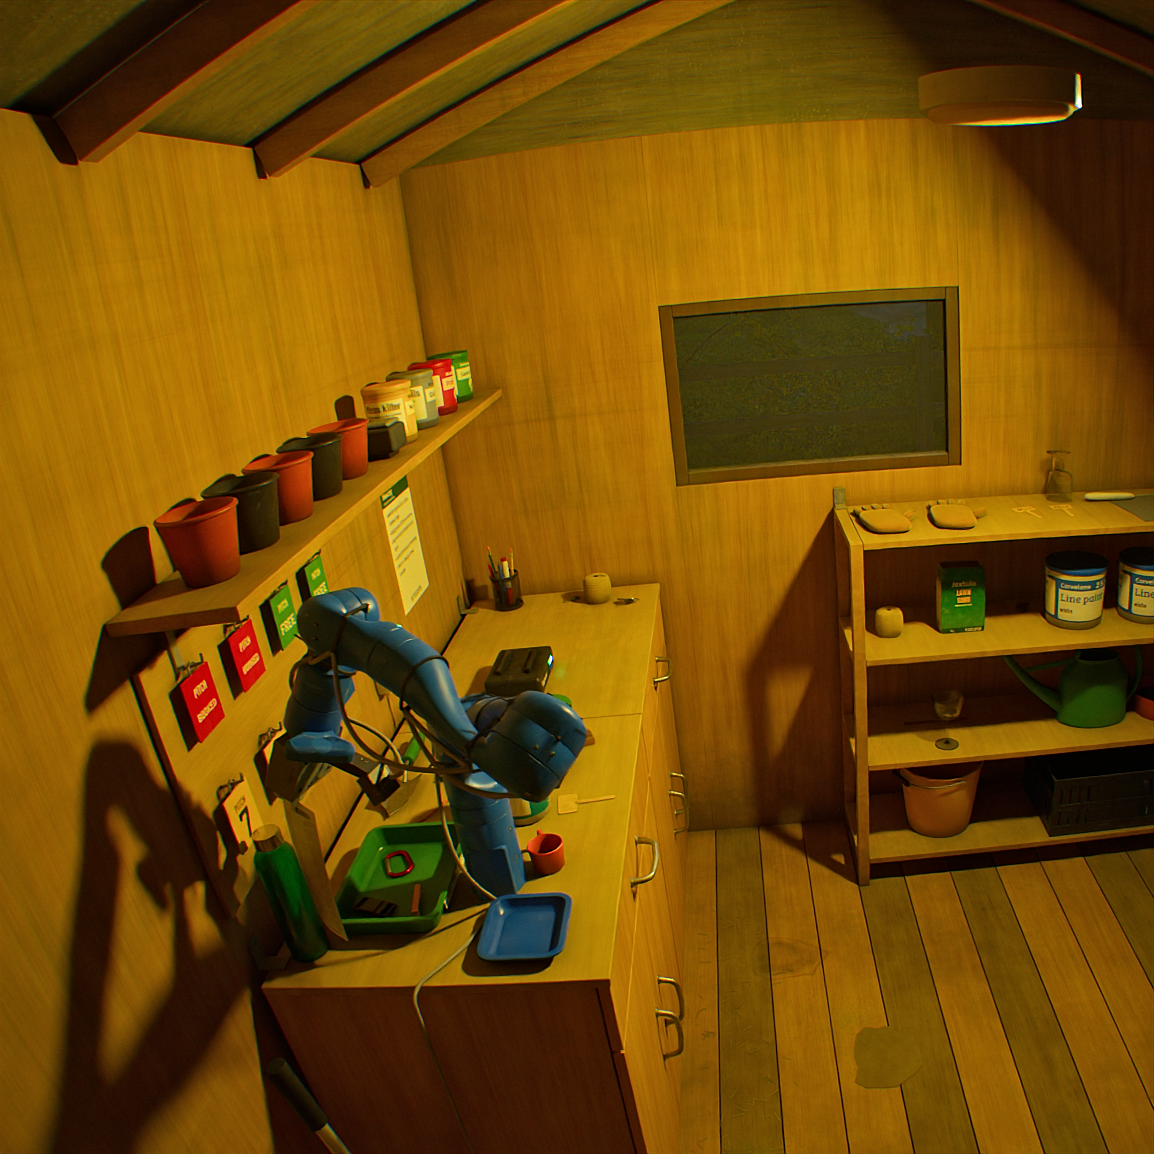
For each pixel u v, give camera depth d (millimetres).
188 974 1165
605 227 2322
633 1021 1513
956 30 2102
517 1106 1442
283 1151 1333
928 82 950
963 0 2061
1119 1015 2242
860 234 2343
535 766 985
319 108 1416
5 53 783
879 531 2396
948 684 2932
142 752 1122
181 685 1177
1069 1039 2196
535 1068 1401
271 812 1442
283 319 1591
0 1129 772
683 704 2942
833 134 2226
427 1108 1446
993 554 2746
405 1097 1434
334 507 1442
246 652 1365
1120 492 2545
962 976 2439
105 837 1024
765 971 2528
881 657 2502
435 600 2442
